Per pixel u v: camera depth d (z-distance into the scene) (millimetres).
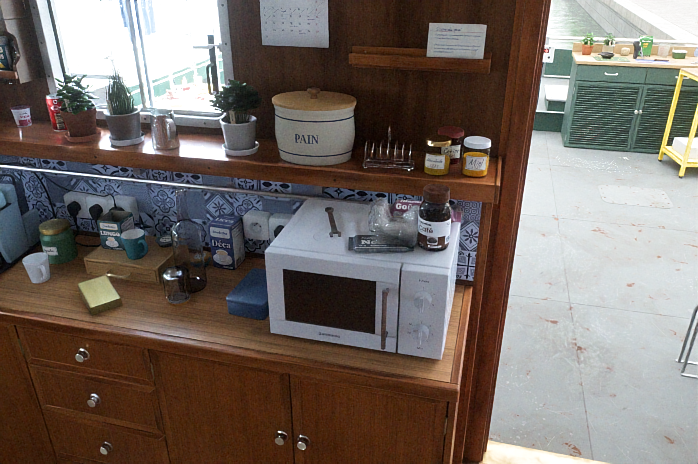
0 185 1837
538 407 2547
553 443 2365
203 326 1574
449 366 1426
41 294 1716
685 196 4641
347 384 1458
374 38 1687
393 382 1385
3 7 1846
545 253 3798
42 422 1852
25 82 2056
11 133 1969
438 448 1474
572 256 3762
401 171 1645
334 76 1766
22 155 1895
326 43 1721
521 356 2859
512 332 3034
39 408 1824
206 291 1730
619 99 5420
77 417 1796
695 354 2872
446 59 1609
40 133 1969
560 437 2394
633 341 2966
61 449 1892
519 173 1740
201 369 1567
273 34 1751
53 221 1882
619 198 4598
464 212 1664
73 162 1938
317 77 1780
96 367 1672
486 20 1591
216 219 1816
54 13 1983
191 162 1744
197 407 1638
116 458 1838
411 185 1597
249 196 1822
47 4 1949
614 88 5399
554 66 8556
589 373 2747
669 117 5188
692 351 2893
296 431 1577
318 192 1702
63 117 1849
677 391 2637
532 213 4354
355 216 1591
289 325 1496
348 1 1660
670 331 3041
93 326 1573
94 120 1896
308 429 1564
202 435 1685
